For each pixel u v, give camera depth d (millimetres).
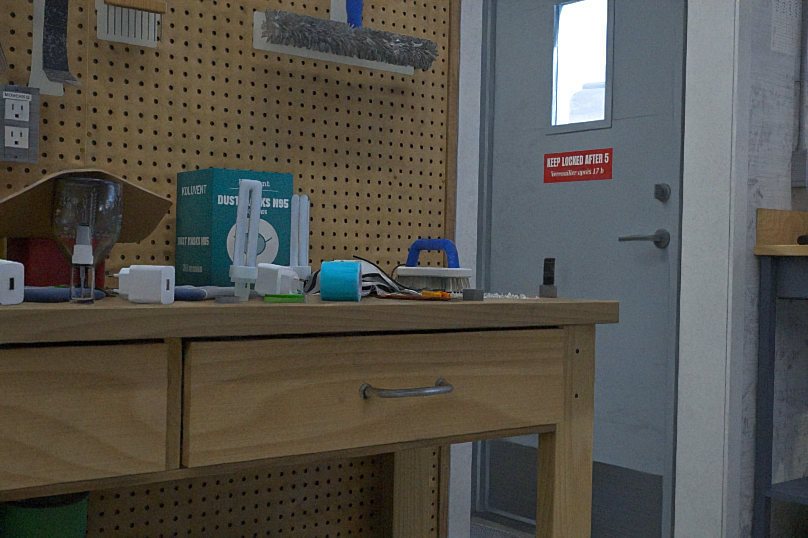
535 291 3471
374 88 1903
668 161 3043
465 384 1407
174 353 1151
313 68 1817
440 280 1775
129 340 1217
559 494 1558
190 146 1669
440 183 2010
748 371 2742
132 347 1101
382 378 1316
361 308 1278
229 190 1537
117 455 1092
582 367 1585
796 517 2914
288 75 1785
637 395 3122
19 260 1379
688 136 2775
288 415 1227
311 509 1833
